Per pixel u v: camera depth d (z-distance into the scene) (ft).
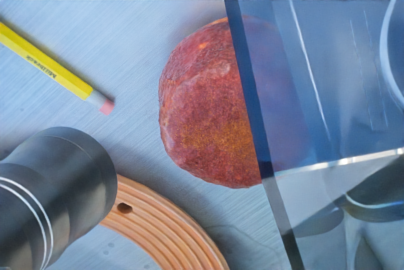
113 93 1.829
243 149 1.628
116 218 1.955
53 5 1.715
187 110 1.591
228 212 2.000
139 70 1.790
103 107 1.816
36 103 1.862
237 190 1.958
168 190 1.976
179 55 1.654
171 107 1.604
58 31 1.750
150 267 2.130
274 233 2.027
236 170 1.664
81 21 1.732
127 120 1.868
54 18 1.733
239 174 1.671
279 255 2.068
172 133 1.629
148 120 1.863
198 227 1.949
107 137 1.901
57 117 1.880
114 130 1.887
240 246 2.061
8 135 1.922
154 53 1.762
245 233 2.035
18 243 0.913
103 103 1.814
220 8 1.688
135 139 1.897
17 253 0.908
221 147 1.630
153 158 1.924
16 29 1.755
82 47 1.768
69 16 1.727
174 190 1.974
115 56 1.774
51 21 1.737
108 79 1.809
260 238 2.040
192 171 1.684
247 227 2.023
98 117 1.870
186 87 1.577
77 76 1.812
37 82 1.829
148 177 1.958
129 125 1.876
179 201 1.993
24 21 1.742
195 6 1.690
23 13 1.731
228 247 2.067
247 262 2.091
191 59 1.615
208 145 1.631
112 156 1.931
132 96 1.830
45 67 1.766
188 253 1.999
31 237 0.940
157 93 1.820
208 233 2.045
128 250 2.102
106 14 1.717
